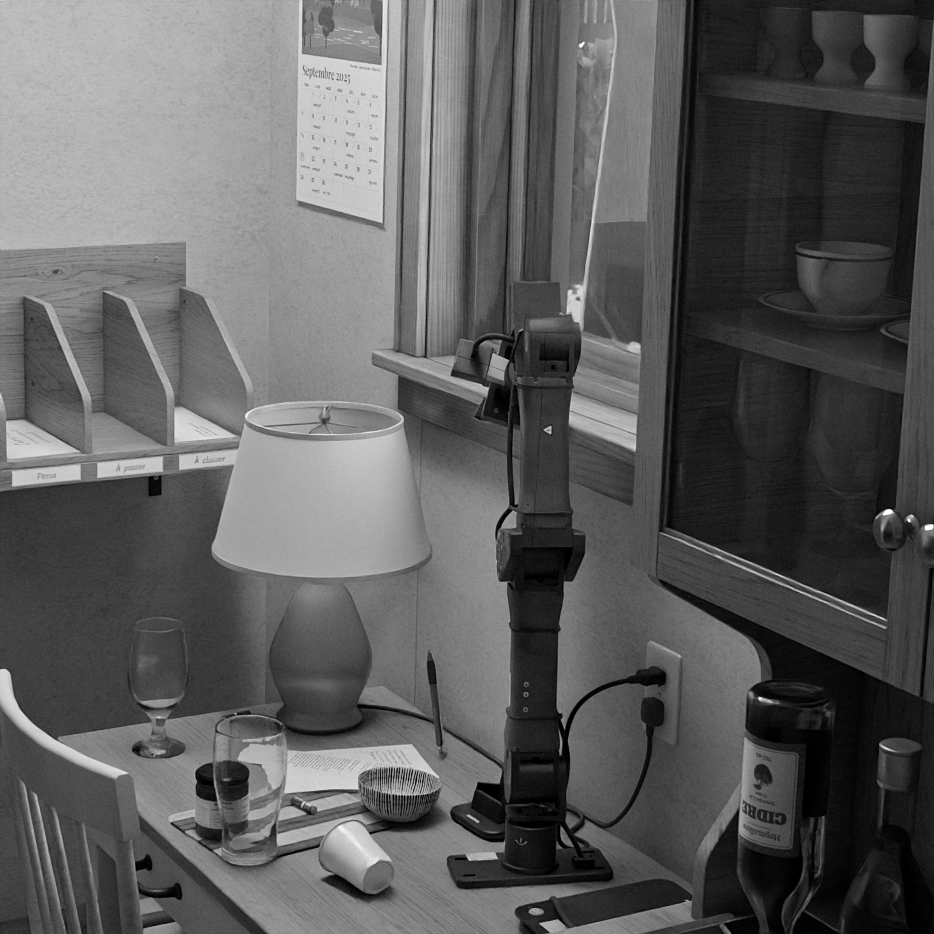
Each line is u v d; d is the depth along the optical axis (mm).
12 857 3540
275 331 3540
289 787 2873
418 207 3064
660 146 2034
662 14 2012
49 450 3182
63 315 3376
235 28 3422
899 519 1756
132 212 3404
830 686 2284
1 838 3524
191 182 3442
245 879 2605
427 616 3184
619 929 2250
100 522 3490
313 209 3382
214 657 3643
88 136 3343
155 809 2801
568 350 2516
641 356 2091
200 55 3404
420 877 2625
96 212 3376
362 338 3281
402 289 3125
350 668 3055
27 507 3424
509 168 3093
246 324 3541
